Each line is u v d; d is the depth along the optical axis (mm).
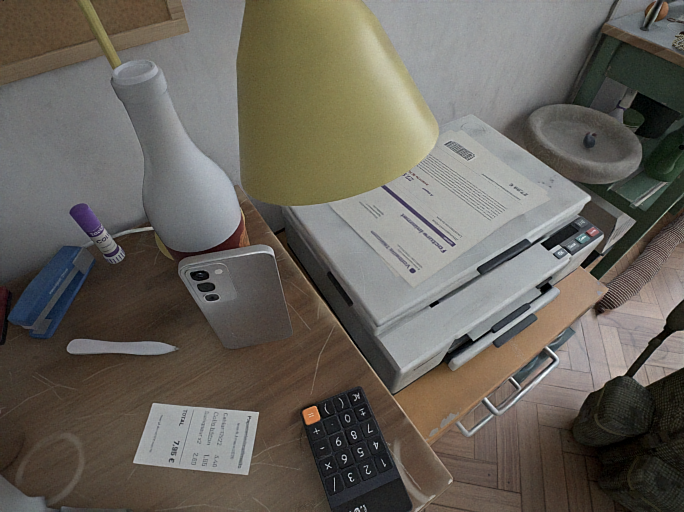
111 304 447
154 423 361
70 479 330
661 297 1305
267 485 331
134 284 466
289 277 473
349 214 531
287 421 366
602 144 913
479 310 482
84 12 309
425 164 601
